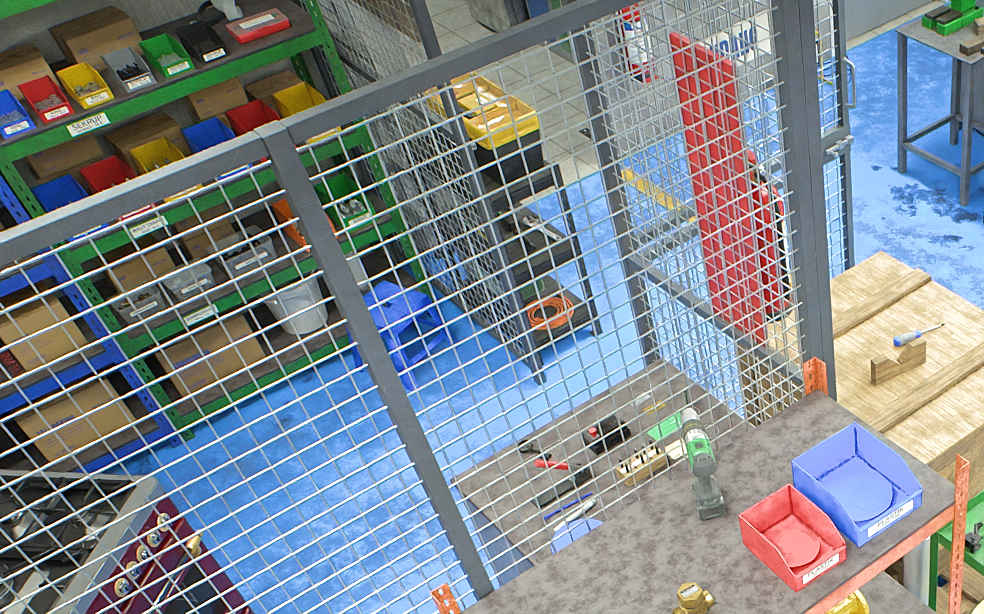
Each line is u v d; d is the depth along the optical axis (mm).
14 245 1561
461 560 2463
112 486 3378
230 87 4385
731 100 2623
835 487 2690
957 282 5195
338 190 4861
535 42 1906
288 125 1716
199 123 4350
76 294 4162
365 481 4557
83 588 3108
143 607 3329
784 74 2317
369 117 4658
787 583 2524
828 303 2805
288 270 4650
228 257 4551
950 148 5934
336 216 4753
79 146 4152
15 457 4576
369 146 4583
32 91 3883
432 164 4412
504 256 4395
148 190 1636
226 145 1687
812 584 2527
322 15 4189
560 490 3099
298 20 4243
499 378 4926
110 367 4877
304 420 4814
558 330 4924
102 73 4046
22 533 3311
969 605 3842
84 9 4106
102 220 1617
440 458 4621
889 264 4000
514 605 2532
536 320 4961
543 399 4822
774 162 3794
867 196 5686
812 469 2694
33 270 4026
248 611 3834
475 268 5129
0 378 4258
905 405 3496
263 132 1707
